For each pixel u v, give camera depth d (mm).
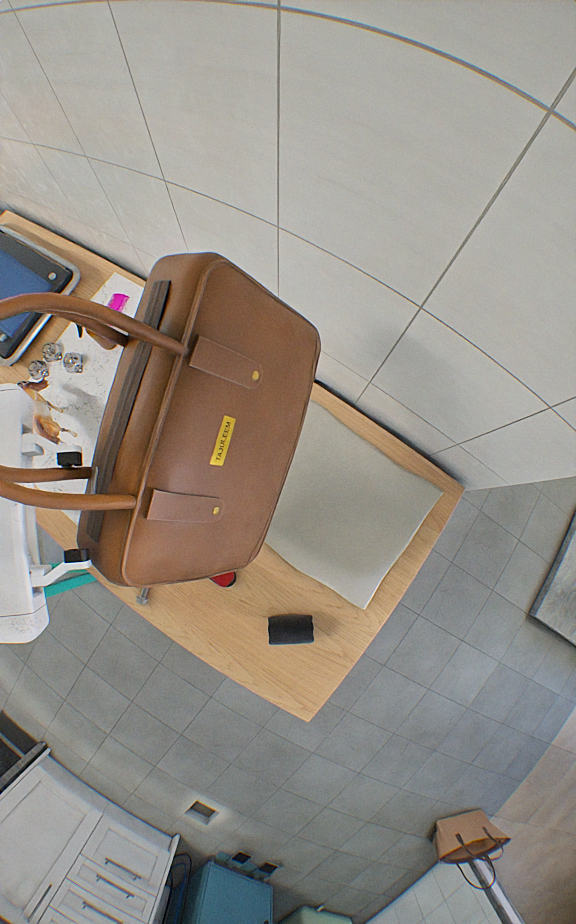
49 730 1316
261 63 176
